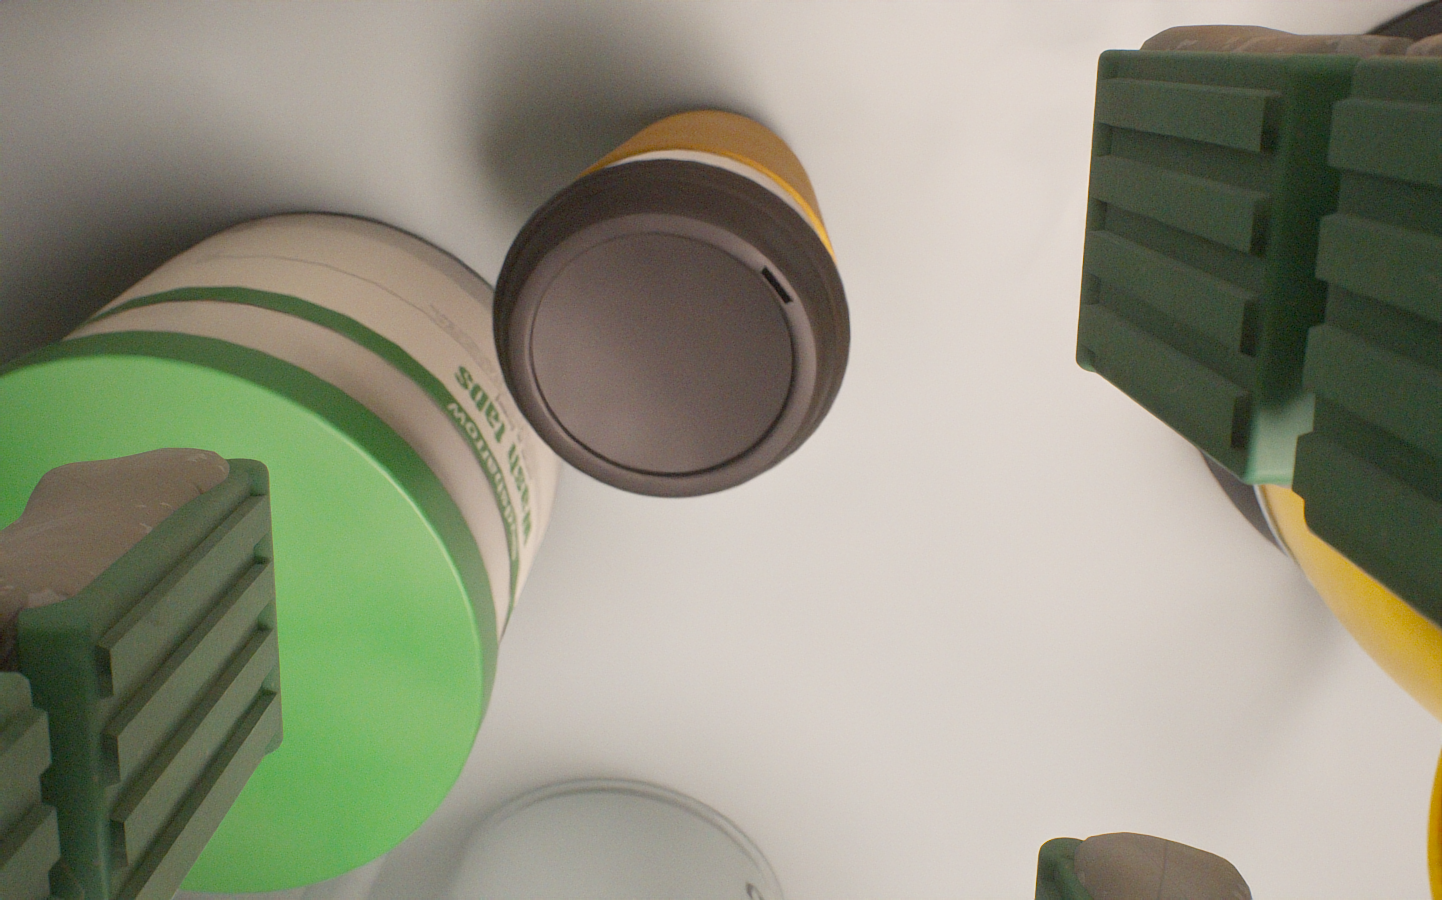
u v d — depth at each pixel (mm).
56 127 391
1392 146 59
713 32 366
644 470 297
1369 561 62
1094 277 99
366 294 350
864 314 391
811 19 363
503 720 451
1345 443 64
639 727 448
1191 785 438
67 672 76
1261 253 72
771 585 425
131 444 299
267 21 375
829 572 421
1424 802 433
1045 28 358
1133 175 90
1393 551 58
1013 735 437
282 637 314
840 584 423
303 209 393
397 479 297
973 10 358
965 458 404
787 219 282
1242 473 75
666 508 418
